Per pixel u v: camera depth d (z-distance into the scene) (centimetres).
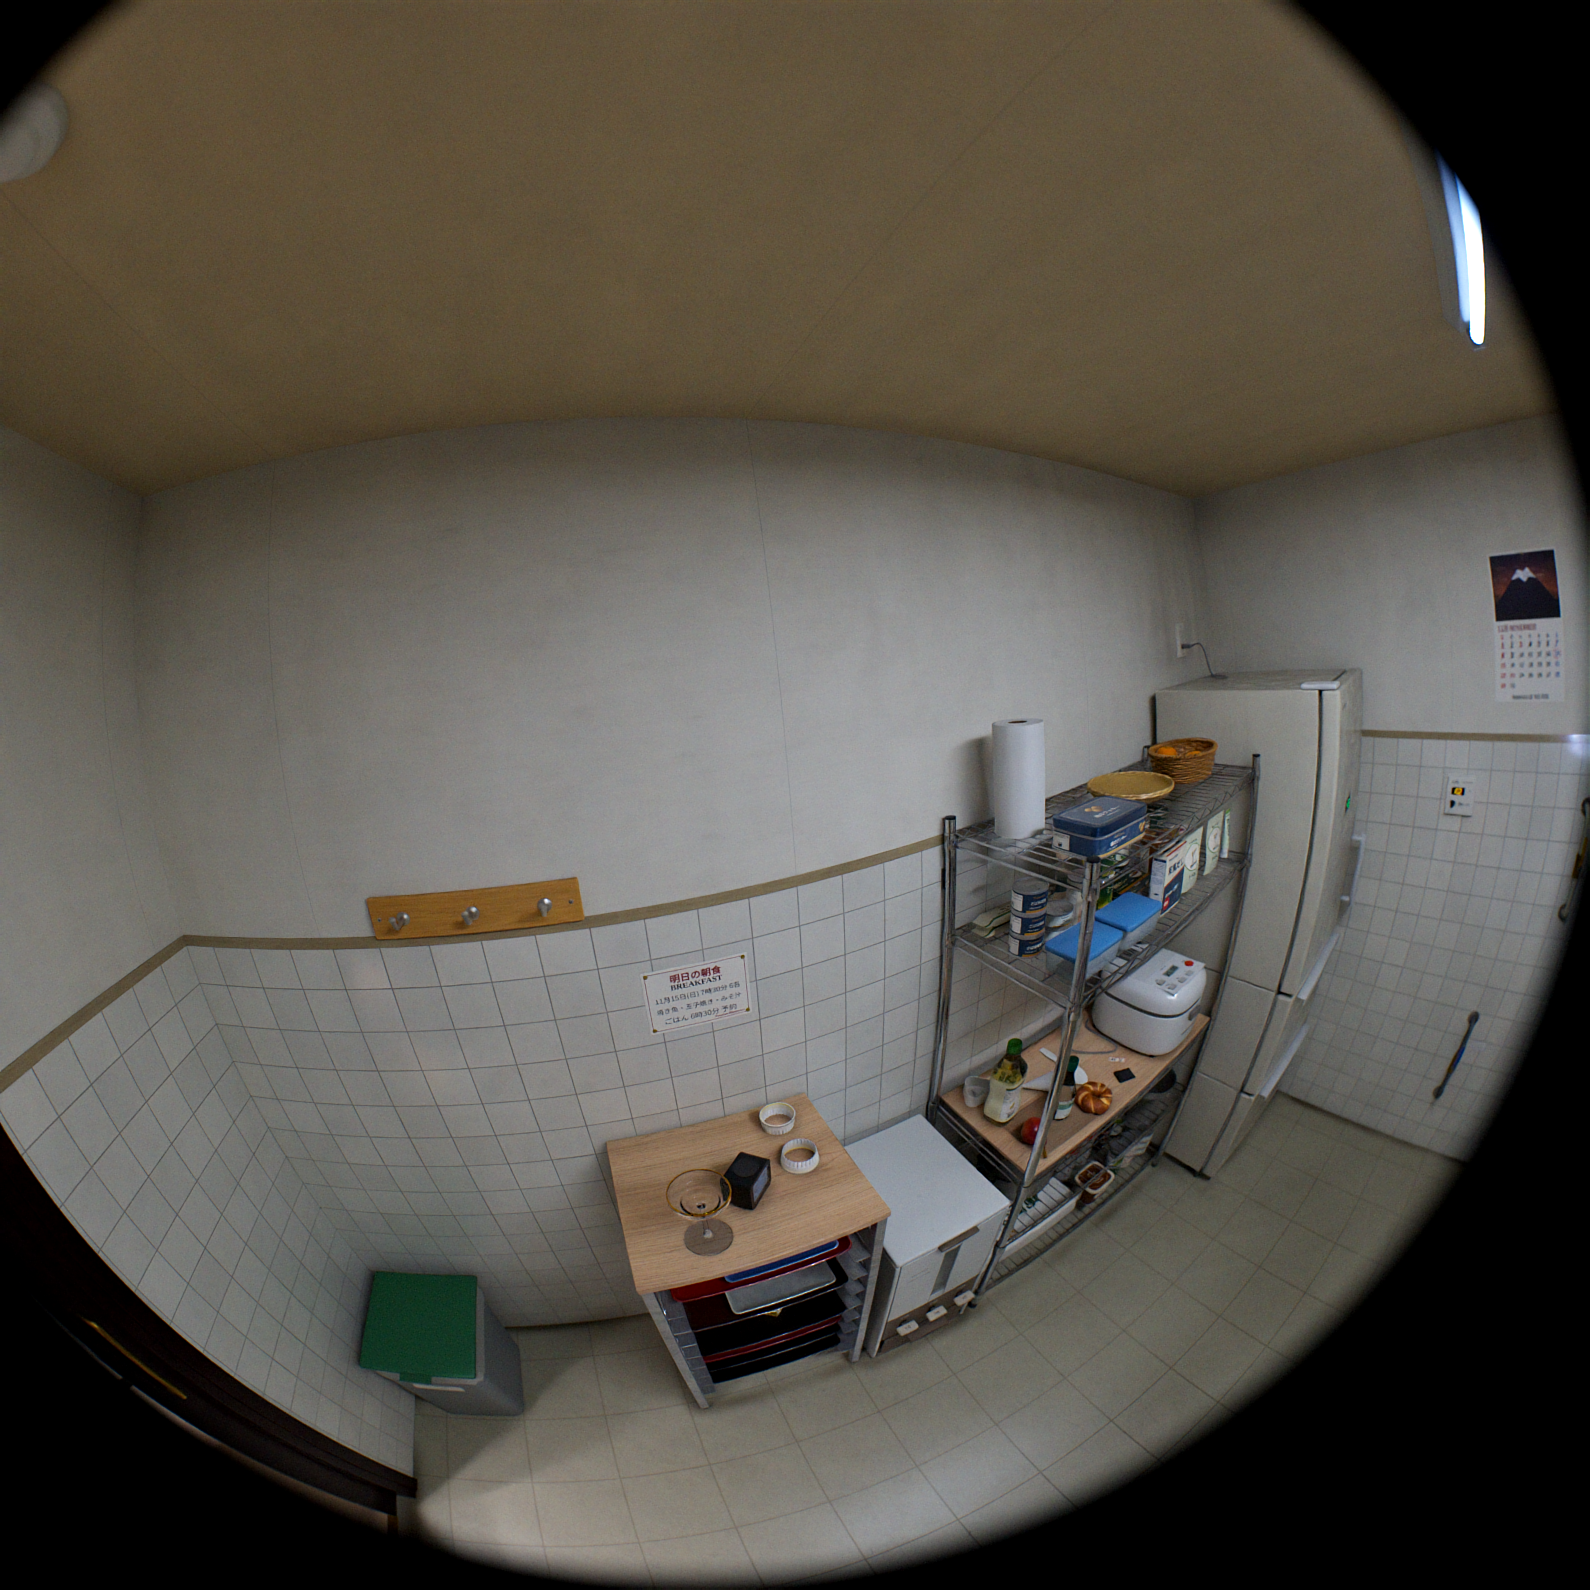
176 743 68.9
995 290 54.8
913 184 37.7
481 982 83.8
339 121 20.7
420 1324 52.6
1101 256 42.5
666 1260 55.8
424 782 82.5
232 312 37.1
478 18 15.8
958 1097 105.4
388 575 81.2
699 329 66.5
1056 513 120.6
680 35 20.8
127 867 55.9
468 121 25.9
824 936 100.9
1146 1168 94.3
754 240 48.2
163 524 67.5
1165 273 41.3
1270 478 110.3
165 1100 42.8
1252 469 106.1
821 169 36.8
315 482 77.0
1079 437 104.0
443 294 49.0
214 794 71.1
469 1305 62.5
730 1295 63.9
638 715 92.1
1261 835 90.2
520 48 19.7
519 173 33.8
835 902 101.5
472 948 83.7
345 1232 68.9
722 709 95.9
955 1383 45.6
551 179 35.5
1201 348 55.8
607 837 90.4
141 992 49.3
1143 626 131.4
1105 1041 105.5
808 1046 100.2
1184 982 91.3
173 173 15.8
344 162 25.4
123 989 44.9
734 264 52.5
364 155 25.6
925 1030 108.5
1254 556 124.2
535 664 87.7
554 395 79.9
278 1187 59.0
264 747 74.5
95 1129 24.1
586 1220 86.0
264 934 72.6
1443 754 52.2
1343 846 77.4
